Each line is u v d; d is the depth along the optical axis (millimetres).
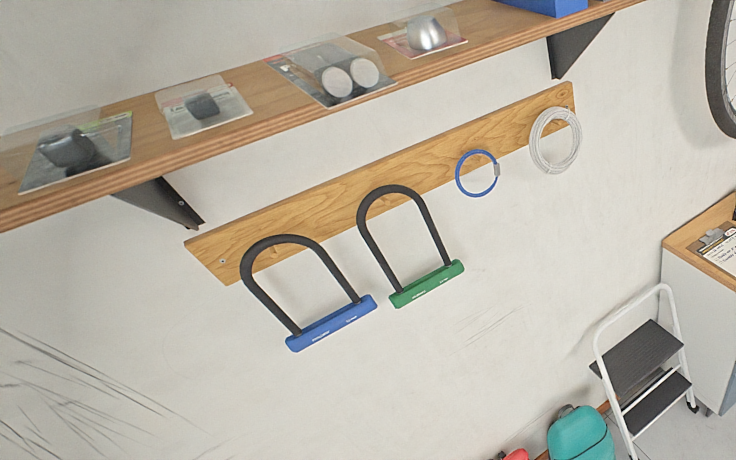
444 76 773
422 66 526
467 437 1464
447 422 1344
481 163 897
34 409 652
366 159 764
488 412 1463
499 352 1320
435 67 536
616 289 1566
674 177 1415
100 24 496
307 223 740
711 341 1664
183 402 789
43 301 593
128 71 529
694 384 1960
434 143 808
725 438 1962
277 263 763
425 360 1133
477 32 593
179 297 695
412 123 782
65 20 479
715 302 1512
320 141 703
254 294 698
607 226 1325
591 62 960
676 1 1021
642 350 1770
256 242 665
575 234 1248
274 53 607
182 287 690
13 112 490
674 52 1107
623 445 1984
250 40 584
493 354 1306
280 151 675
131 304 659
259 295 702
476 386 1339
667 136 1275
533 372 1509
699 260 1461
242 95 510
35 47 476
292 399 936
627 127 1146
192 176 623
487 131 866
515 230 1088
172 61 548
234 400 851
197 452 860
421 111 780
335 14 627
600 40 943
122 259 623
